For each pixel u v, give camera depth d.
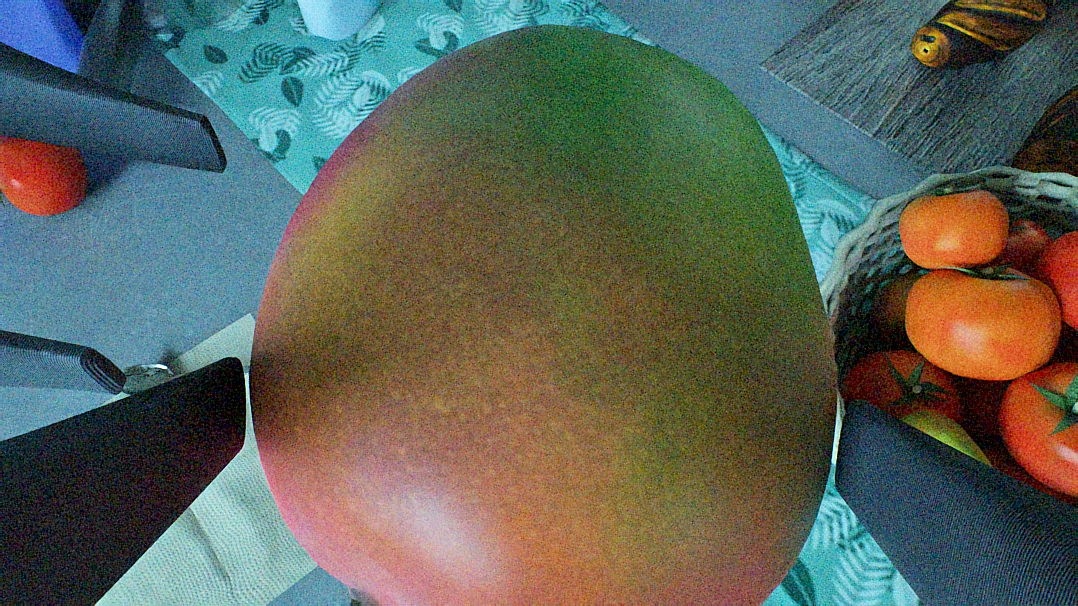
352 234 0.092
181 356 0.429
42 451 0.068
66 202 0.464
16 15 0.580
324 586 0.364
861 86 0.540
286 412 0.090
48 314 0.446
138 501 0.081
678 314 0.086
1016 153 0.481
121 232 0.478
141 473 0.082
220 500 0.385
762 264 0.096
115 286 0.456
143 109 0.132
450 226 0.087
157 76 0.553
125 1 0.469
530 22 0.582
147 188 0.497
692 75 0.117
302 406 0.088
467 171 0.091
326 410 0.086
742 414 0.087
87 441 0.073
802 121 0.526
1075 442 0.308
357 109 0.533
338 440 0.085
